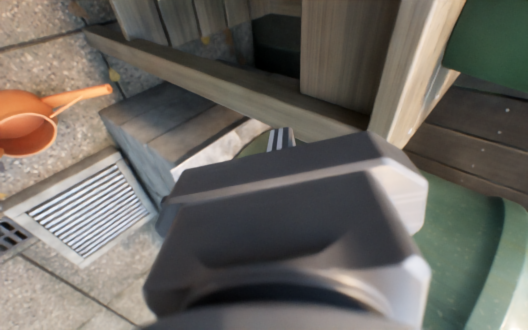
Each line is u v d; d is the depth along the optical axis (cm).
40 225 71.9
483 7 18.9
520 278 33.3
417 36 15.6
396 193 9.5
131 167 91.9
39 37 59.8
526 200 71.1
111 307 114.0
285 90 31.1
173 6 56.5
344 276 6.0
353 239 6.7
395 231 6.6
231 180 10.3
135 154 73.7
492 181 75.1
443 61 23.3
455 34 20.8
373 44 21.2
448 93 69.1
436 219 41.1
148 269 122.3
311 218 7.7
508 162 68.8
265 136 64.8
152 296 7.2
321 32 23.7
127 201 90.0
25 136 64.6
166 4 55.3
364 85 23.8
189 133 61.0
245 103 34.1
